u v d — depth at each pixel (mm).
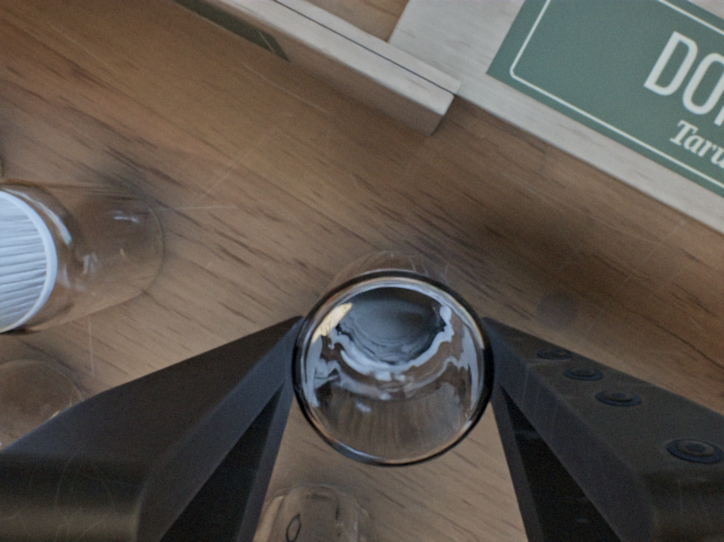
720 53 151
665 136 153
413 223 204
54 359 212
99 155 205
